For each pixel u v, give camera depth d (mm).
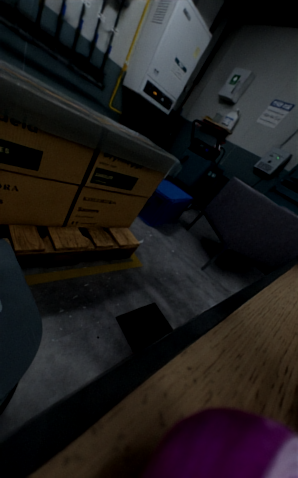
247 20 2799
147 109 3058
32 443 65
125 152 753
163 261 1337
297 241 1307
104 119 817
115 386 88
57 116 555
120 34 2269
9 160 580
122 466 71
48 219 822
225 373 122
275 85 2568
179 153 3619
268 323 193
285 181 1988
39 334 381
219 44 2751
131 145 743
